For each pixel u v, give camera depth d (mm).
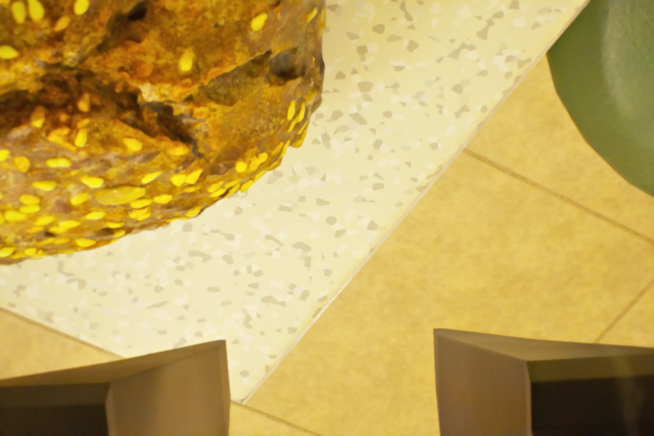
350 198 422
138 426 241
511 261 1466
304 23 372
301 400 1550
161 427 253
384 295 1480
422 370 1537
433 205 1423
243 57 357
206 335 447
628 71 759
